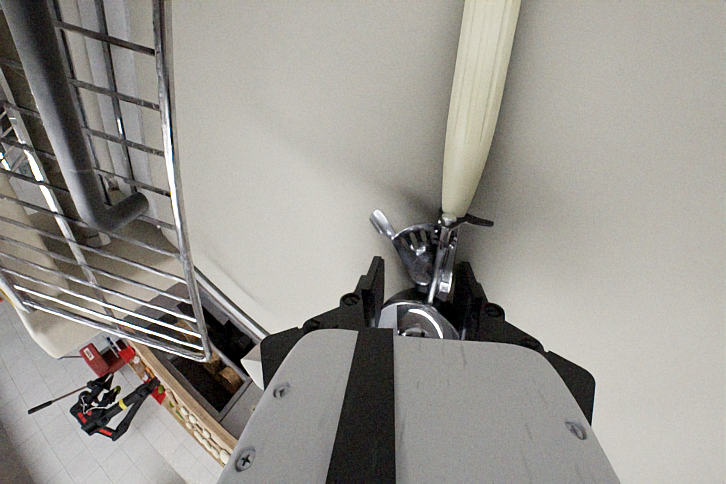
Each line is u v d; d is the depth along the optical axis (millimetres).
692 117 75
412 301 132
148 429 1476
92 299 170
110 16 192
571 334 137
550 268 128
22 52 51
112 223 100
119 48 205
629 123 87
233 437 1201
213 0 141
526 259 133
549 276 130
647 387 127
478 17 80
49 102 61
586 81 88
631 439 147
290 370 65
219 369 1737
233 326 1913
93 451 1223
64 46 173
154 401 1629
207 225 253
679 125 78
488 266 144
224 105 175
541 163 110
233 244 243
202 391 1868
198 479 1405
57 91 62
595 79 87
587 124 95
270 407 53
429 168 136
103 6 191
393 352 70
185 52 170
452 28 102
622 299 116
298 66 140
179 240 136
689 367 111
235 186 206
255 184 195
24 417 1141
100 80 247
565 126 99
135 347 1297
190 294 163
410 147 135
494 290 149
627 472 162
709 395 110
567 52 87
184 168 231
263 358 87
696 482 137
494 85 89
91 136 231
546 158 108
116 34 199
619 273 112
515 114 107
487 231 136
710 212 83
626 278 111
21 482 950
